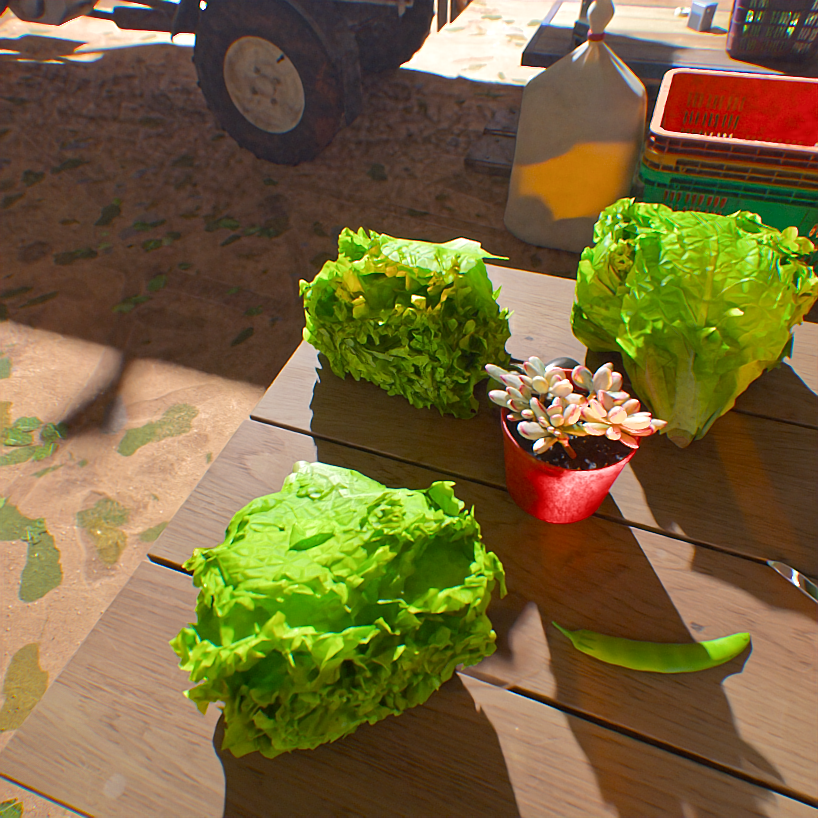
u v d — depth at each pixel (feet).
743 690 1.434
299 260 6.741
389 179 7.880
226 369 5.622
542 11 11.989
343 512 1.433
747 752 1.351
